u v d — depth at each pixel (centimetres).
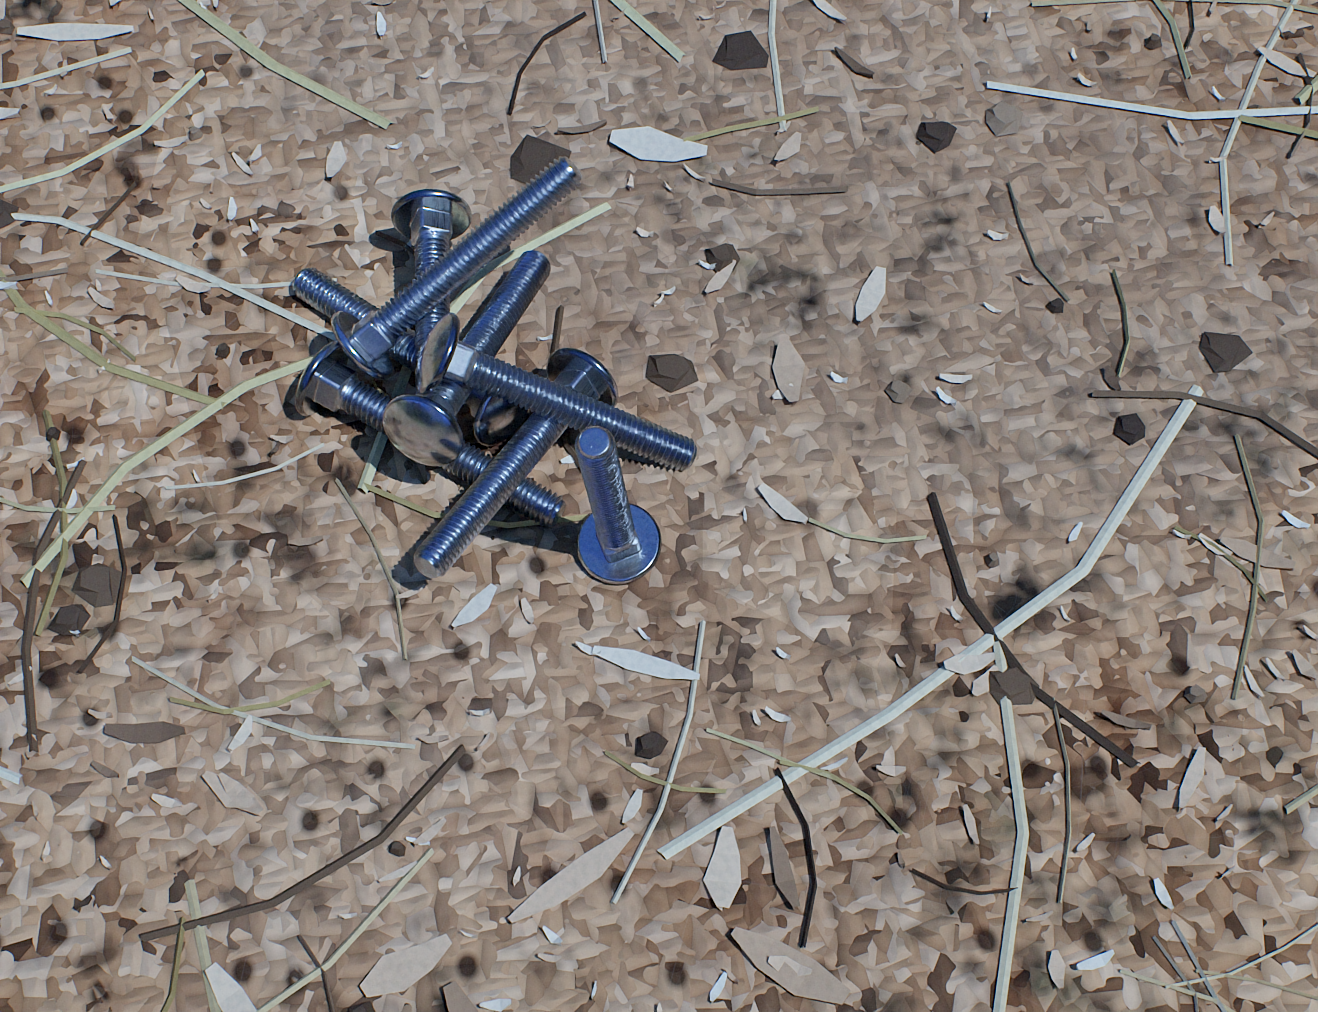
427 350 60.4
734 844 57.7
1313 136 70.0
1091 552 62.3
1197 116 70.3
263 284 66.5
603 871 57.2
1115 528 62.7
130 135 69.2
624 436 62.4
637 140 69.5
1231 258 67.6
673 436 62.9
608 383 63.1
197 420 64.0
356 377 63.6
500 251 62.5
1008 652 60.6
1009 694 59.9
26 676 59.7
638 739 59.1
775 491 63.1
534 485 62.3
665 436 62.9
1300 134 70.0
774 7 72.5
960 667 60.4
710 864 57.4
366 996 55.4
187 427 63.9
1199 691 60.0
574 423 62.0
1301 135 69.8
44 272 66.4
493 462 61.5
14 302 66.0
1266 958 56.5
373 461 63.3
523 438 61.9
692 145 69.4
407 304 62.8
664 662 60.3
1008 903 57.0
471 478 62.6
